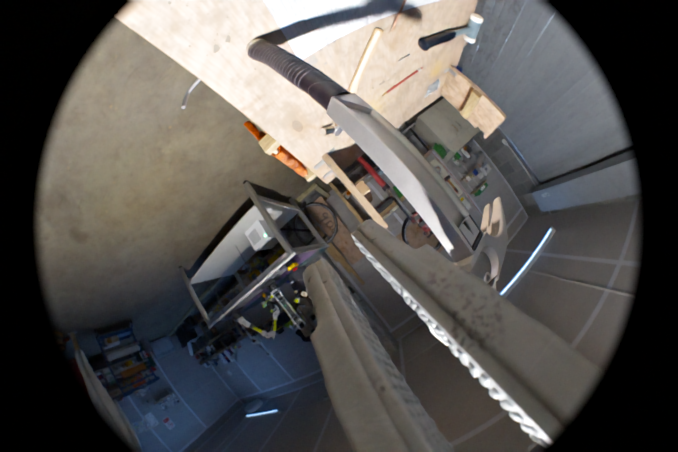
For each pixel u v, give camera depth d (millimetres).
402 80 465
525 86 1169
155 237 1243
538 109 1216
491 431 550
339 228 3242
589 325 482
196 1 75
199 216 1561
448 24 296
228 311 1661
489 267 125
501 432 483
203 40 127
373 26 247
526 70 996
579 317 623
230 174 1471
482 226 164
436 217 130
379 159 144
